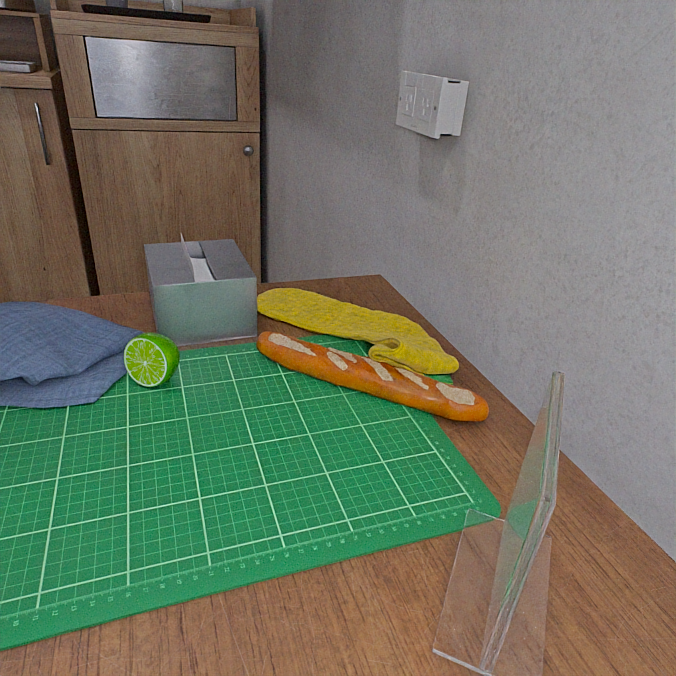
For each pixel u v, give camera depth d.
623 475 0.509
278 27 1.478
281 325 0.653
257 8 1.682
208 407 0.498
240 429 0.473
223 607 0.330
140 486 0.408
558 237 0.555
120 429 0.464
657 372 0.462
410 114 0.742
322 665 0.303
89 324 0.579
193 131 1.673
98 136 1.586
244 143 1.728
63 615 0.318
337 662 0.305
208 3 1.900
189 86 1.605
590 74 0.496
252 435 0.467
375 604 0.338
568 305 0.551
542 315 0.590
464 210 0.712
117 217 1.709
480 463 0.458
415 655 0.312
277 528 0.381
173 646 0.308
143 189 1.695
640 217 0.462
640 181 0.458
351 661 0.306
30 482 0.406
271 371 0.558
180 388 0.522
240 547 0.366
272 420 0.487
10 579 0.336
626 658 0.319
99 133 1.583
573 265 0.539
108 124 1.579
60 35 1.447
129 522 0.378
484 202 0.668
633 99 0.457
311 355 0.545
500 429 0.500
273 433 0.471
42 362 0.504
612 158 0.482
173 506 0.393
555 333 0.574
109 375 0.515
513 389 0.653
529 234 0.596
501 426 0.505
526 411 0.634
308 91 1.288
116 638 0.310
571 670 0.311
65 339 0.554
